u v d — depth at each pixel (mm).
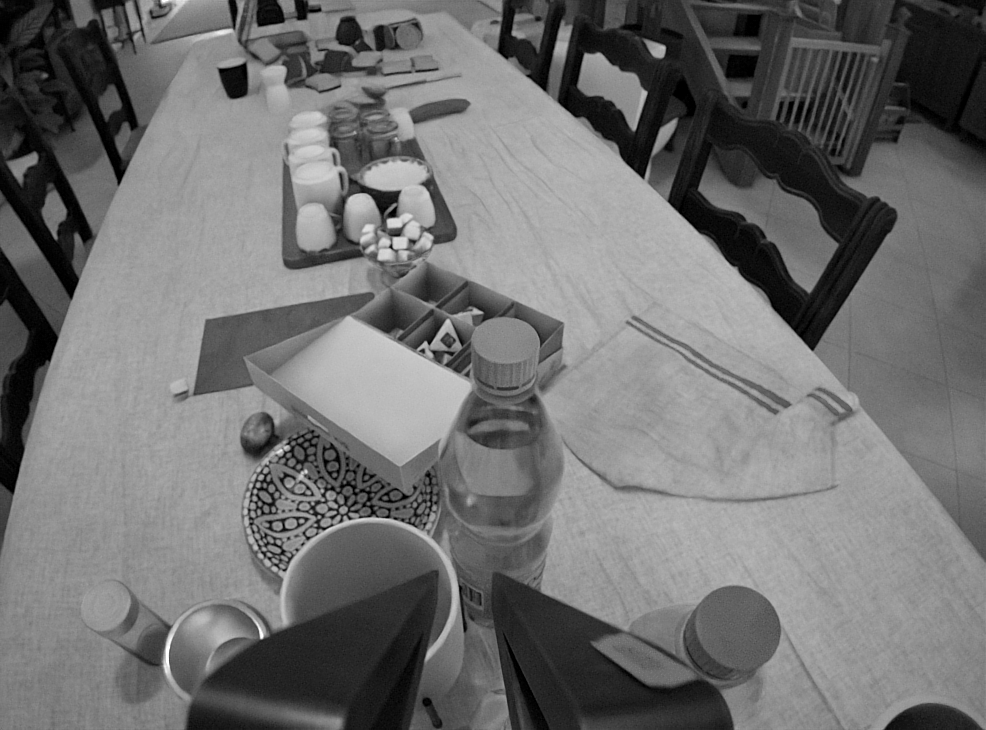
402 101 1373
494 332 278
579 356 729
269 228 937
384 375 600
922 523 520
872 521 536
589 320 779
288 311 778
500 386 275
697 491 572
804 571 511
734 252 997
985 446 1527
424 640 115
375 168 961
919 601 467
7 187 951
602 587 507
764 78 2305
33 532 483
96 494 540
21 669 381
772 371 691
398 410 566
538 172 1088
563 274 853
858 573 501
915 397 1688
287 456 578
